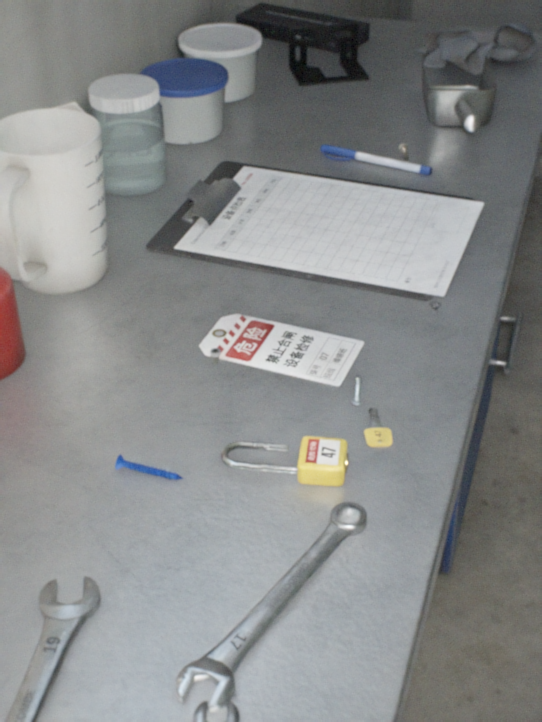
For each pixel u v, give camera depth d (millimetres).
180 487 873
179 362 1010
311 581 790
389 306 1082
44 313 1080
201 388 978
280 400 962
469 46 1569
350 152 1346
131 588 786
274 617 755
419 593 779
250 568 801
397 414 944
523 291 2672
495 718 1682
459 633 1817
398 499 858
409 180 1304
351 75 1566
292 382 983
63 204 1044
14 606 774
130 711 702
